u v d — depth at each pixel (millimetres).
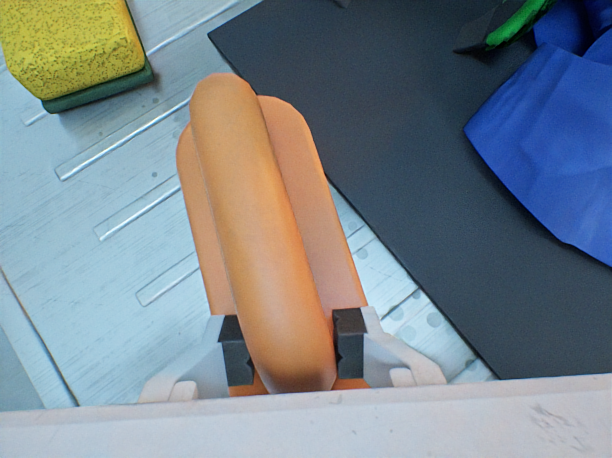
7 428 84
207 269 168
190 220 175
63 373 199
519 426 79
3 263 214
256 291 108
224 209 115
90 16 209
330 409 84
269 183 118
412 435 78
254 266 109
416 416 82
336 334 127
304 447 76
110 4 212
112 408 88
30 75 206
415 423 80
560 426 78
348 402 86
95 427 83
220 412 85
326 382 119
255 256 110
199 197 177
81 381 198
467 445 75
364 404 85
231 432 80
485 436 77
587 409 81
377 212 216
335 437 78
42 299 209
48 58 203
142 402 99
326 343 114
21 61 201
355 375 129
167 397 100
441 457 73
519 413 81
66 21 207
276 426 81
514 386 89
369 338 120
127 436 81
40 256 216
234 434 80
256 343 109
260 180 116
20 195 226
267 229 112
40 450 78
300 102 235
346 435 78
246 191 114
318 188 176
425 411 83
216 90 126
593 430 77
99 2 211
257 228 111
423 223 215
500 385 89
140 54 225
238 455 76
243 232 112
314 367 111
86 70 216
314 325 110
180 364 112
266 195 115
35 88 214
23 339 201
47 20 207
